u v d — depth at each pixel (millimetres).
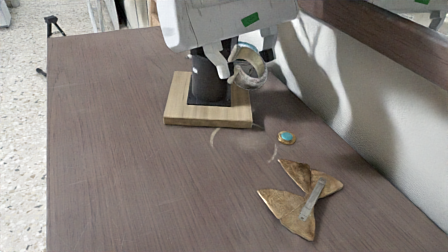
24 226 1209
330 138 473
